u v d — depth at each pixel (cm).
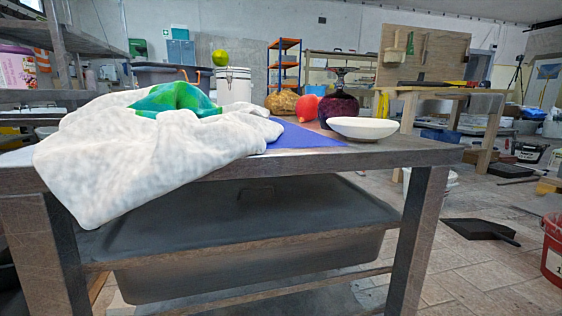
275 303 63.3
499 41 822.6
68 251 27.7
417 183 39.7
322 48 665.0
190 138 25.4
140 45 537.9
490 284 90.4
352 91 468.2
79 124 26.8
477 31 787.5
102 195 22.8
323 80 687.3
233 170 28.5
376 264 100.0
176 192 54.5
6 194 23.1
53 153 22.7
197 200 50.8
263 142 28.3
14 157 25.1
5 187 22.8
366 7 667.4
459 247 112.3
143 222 41.7
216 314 59.7
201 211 46.2
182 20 559.3
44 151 23.4
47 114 109.9
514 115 575.5
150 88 39.3
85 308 30.7
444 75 228.5
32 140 264.2
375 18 682.8
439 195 39.0
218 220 43.1
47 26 97.8
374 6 666.8
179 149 23.7
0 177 22.5
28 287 25.8
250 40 609.9
